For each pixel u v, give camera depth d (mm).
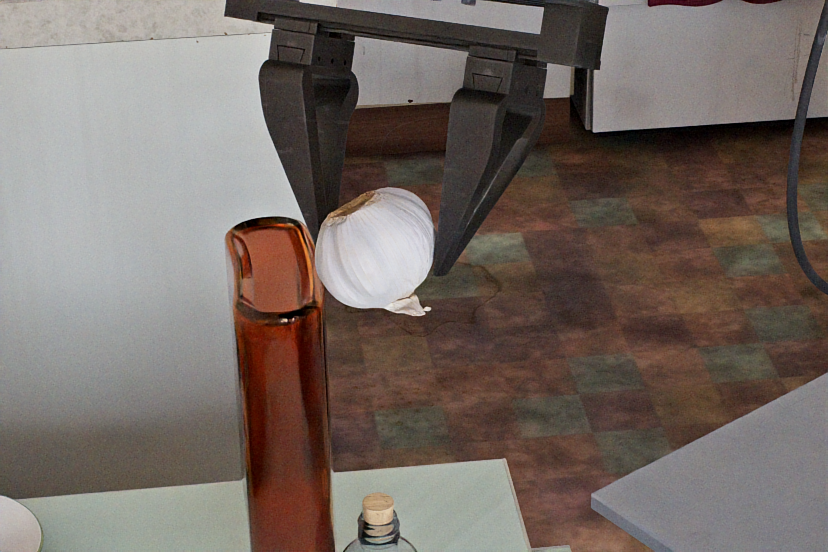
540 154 3133
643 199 2990
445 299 2733
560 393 2517
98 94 1401
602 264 2813
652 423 2453
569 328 2659
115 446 1553
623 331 2650
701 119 3095
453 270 2805
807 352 2595
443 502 1076
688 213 2947
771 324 2660
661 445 2411
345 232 745
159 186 1444
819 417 1240
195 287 1490
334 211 768
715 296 2728
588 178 3055
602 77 3037
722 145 3152
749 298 2722
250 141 1435
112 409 1535
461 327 2665
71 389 1521
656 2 2915
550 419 2465
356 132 3113
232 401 1545
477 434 2438
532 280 2776
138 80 1400
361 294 751
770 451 1207
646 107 3073
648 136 3185
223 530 1056
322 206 778
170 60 1395
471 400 2506
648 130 3181
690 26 3012
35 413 1528
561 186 3033
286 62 762
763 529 1138
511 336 2643
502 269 2805
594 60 741
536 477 2355
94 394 1526
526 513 2292
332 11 757
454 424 2458
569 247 2860
